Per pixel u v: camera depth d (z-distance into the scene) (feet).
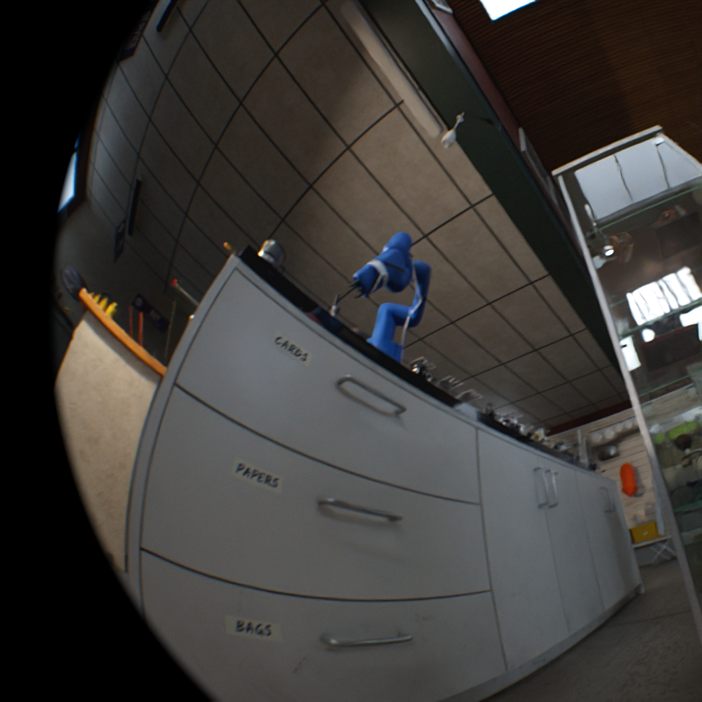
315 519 1.070
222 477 0.685
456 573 1.747
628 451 14.236
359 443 1.617
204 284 7.558
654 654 1.795
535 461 3.733
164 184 3.949
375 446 1.730
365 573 1.145
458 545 1.936
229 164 5.260
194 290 7.455
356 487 1.435
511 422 5.470
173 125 2.979
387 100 6.233
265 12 2.748
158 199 4.064
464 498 2.290
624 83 11.572
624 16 9.203
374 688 0.631
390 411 2.002
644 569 8.658
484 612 1.711
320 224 8.171
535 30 9.226
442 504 2.032
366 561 1.203
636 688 1.222
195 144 4.026
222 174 5.321
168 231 5.115
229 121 4.352
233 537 0.585
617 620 3.282
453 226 9.717
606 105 12.230
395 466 1.810
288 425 1.185
